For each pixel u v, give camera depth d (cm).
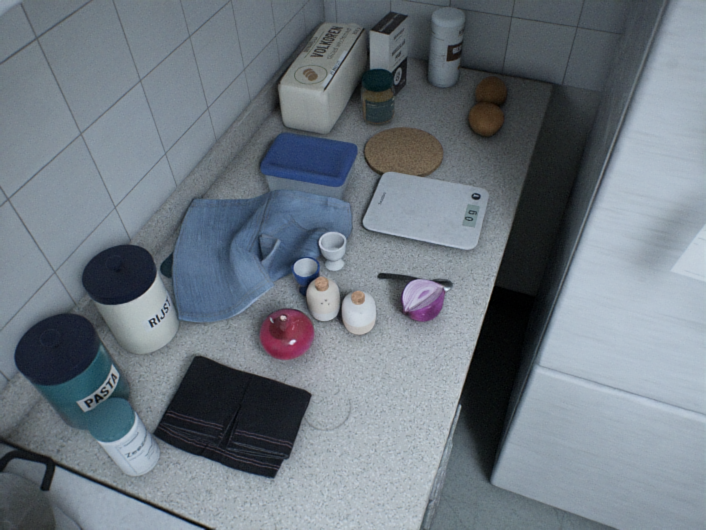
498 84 136.5
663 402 112.5
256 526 78.1
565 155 160.3
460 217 112.5
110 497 80.8
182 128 110.5
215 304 102.0
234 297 101.1
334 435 86.2
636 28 95.3
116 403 76.3
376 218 112.8
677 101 70.1
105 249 99.0
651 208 82.2
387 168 123.6
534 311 180.0
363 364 94.0
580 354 110.8
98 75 87.4
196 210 115.8
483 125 128.4
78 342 79.6
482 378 194.4
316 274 99.0
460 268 106.6
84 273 87.6
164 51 100.0
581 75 142.4
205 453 84.4
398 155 126.3
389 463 83.3
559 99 149.2
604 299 98.2
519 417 135.2
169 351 96.3
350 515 78.8
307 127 131.6
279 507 79.7
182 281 104.0
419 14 146.2
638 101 72.1
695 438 116.7
